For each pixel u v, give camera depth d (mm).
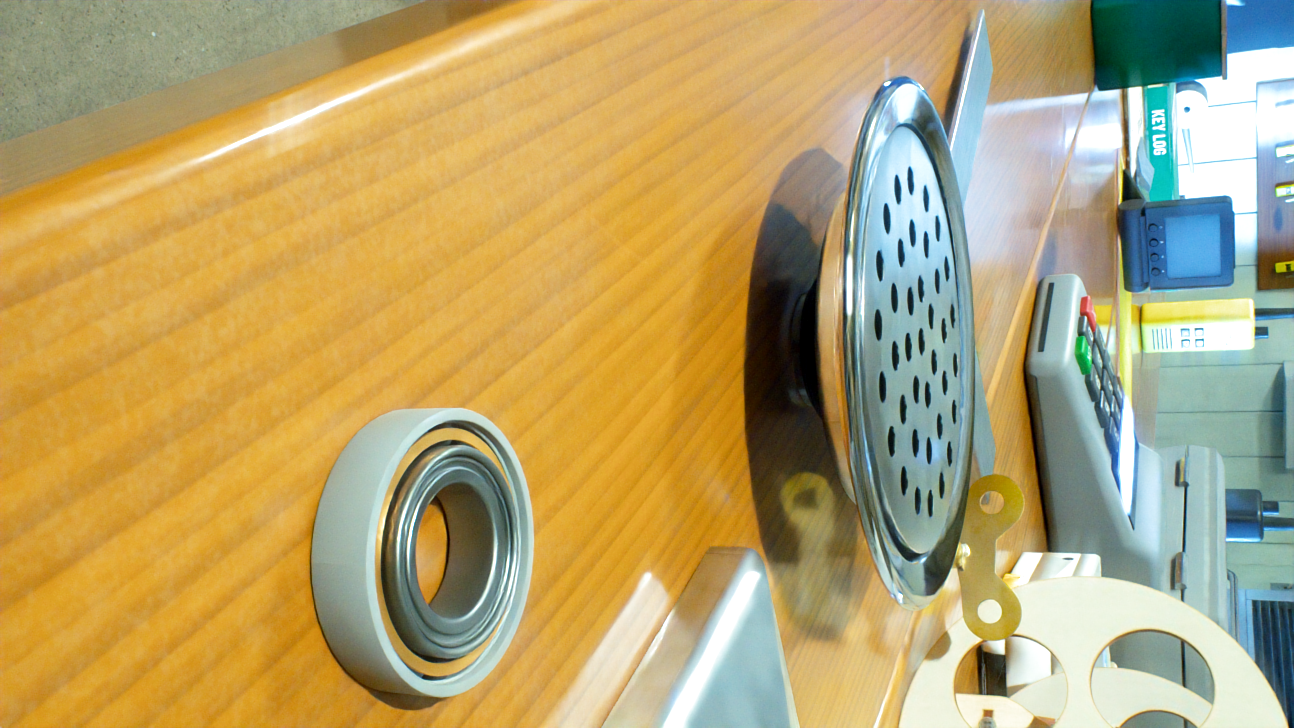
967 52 433
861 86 303
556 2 165
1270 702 292
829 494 272
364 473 118
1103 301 920
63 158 106
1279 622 3213
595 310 172
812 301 249
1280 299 4129
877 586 307
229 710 107
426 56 137
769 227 239
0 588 88
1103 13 862
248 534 110
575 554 165
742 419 223
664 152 194
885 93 223
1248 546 4568
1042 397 542
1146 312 1319
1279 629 3188
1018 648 418
